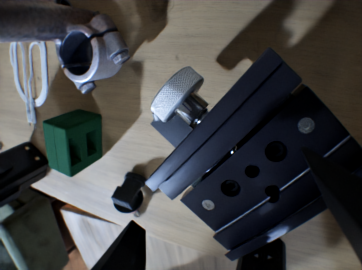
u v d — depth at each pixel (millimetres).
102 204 270
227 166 134
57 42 156
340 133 102
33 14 119
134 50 180
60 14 139
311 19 123
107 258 85
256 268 158
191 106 128
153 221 245
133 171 228
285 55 139
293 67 140
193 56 164
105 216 277
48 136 187
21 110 272
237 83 103
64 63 165
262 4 132
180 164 131
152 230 252
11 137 308
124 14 171
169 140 187
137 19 169
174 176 144
